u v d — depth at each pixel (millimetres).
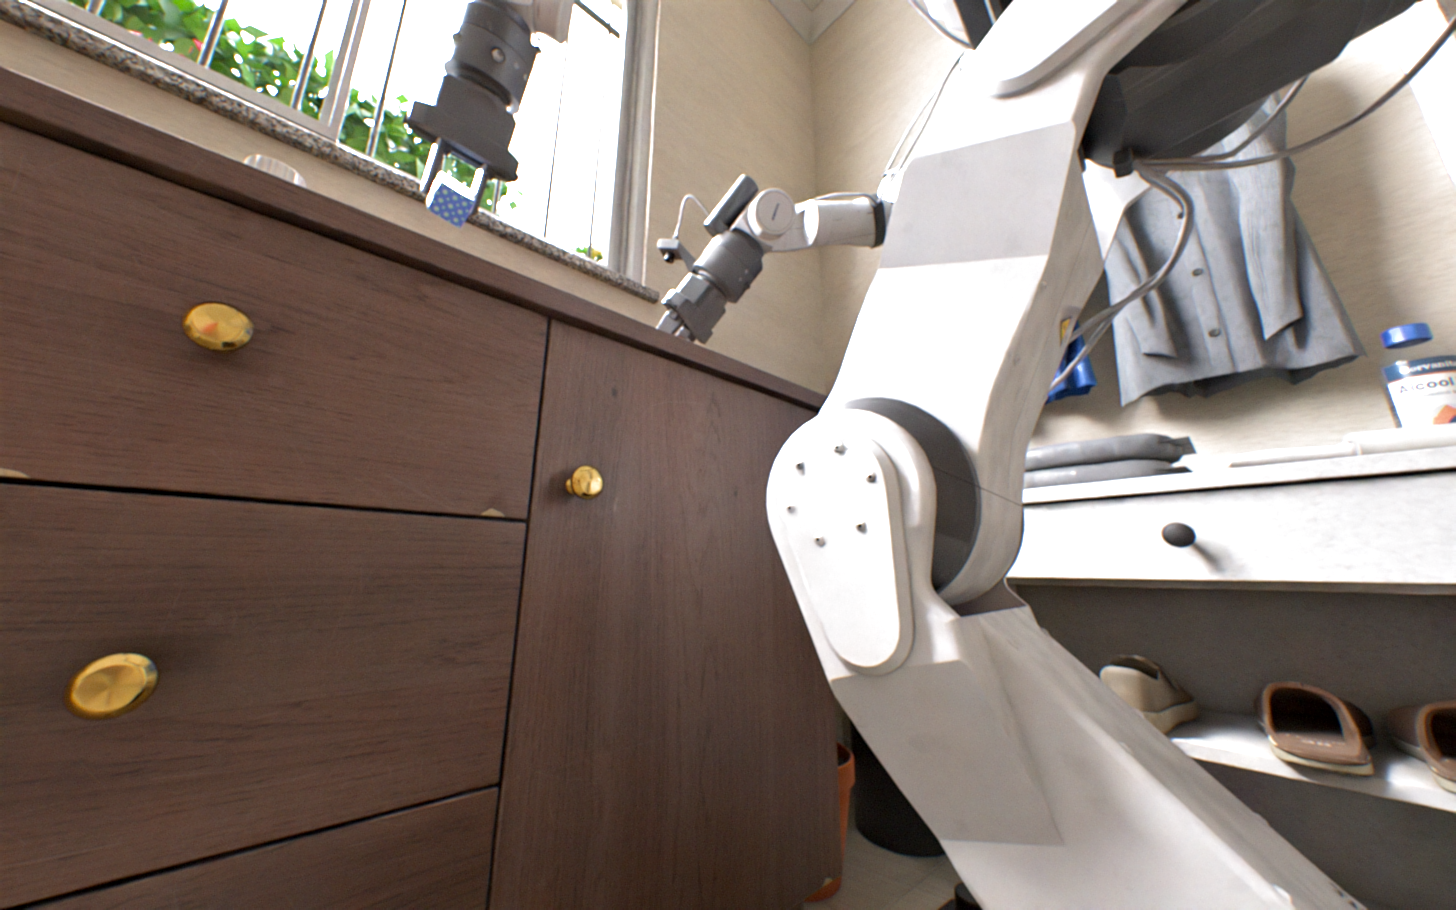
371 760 348
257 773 310
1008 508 329
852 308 1550
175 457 312
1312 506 587
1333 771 546
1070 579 767
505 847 393
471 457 429
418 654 378
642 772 482
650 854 472
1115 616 930
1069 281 327
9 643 260
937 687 252
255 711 315
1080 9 267
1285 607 778
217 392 330
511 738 410
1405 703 684
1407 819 667
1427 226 753
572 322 522
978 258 315
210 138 676
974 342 307
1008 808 245
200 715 299
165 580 300
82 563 280
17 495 270
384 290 408
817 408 782
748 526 640
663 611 531
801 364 1510
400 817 353
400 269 419
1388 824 677
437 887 360
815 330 1596
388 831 347
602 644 478
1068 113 269
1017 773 239
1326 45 270
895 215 347
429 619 387
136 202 321
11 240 284
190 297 330
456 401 430
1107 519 730
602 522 502
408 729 365
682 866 492
